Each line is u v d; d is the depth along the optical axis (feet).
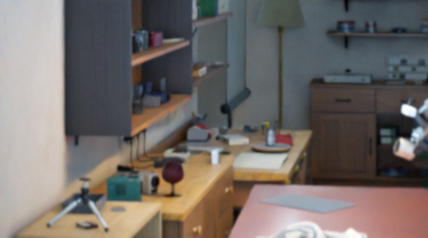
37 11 14.002
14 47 13.205
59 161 14.959
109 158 17.452
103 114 15.077
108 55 15.021
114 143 17.737
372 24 32.442
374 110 31.630
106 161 17.281
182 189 16.463
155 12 19.195
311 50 33.264
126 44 14.981
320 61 33.248
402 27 32.666
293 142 22.502
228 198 18.753
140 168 18.042
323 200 16.778
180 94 19.194
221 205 18.061
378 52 33.009
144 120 16.108
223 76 33.654
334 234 14.132
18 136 13.379
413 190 17.581
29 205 13.798
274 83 33.464
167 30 19.185
